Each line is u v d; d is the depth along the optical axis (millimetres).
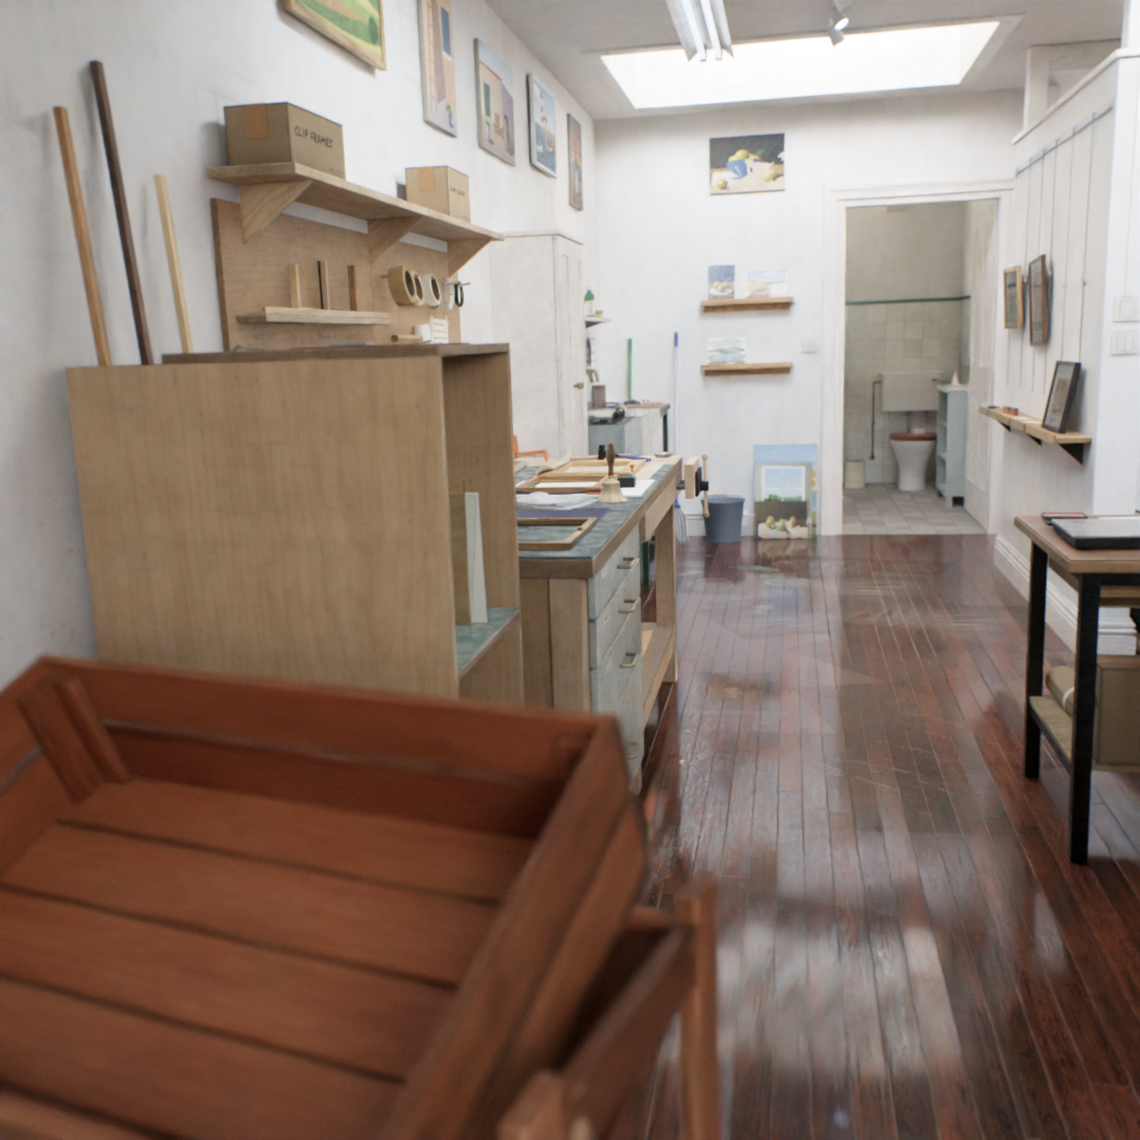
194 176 2500
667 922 941
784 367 7526
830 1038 2242
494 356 2363
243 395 1963
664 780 3560
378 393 1920
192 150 2492
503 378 2368
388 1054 862
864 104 7230
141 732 1150
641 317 7712
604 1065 748
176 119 2429
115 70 2213
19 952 1027
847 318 10086
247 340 2698
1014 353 6180
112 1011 950
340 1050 874
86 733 1166
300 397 1945
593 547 2562
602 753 876
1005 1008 2324
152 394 1992
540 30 5327
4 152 1904
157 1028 926
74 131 2087
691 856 3035
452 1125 699
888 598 5863
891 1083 2105
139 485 2028
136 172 2280
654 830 3202
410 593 1975
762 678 4576
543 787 967
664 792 3466
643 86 7089
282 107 2543
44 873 1106
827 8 5150
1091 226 4629
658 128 7472
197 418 1985
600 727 893
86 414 2021
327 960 958
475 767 986
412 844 1039
